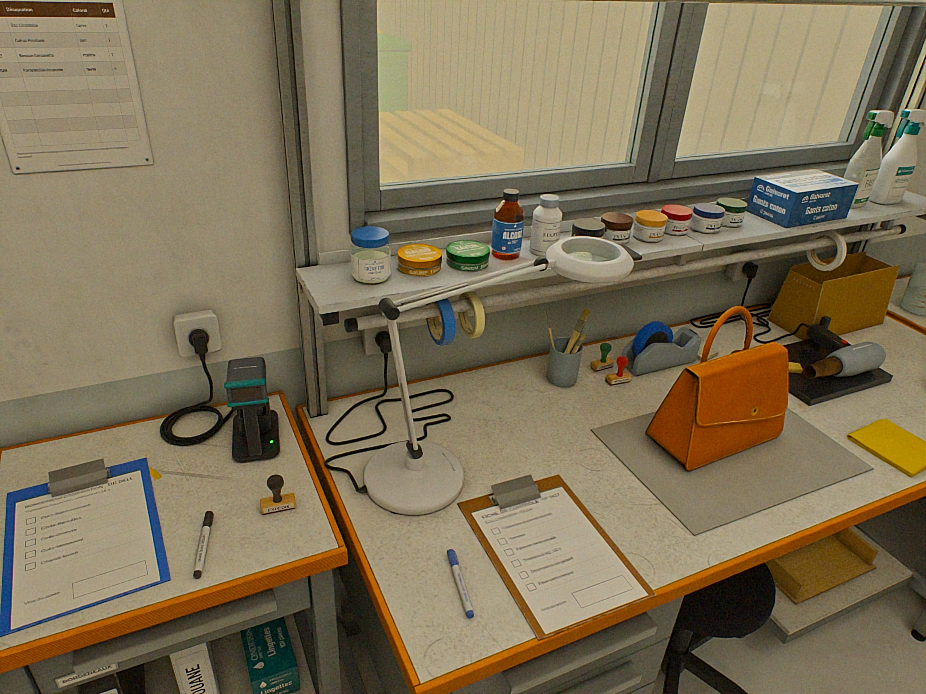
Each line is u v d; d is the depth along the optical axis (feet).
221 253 4.244
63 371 4.191
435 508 4.136
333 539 3.734
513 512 4.187
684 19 4.906
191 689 4.332
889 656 6.810
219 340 4.395
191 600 3.373
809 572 6.778
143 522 3.759
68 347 4.131
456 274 4.306
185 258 4.164
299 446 4.398
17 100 3.402
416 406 5.104
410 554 3.878
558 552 3.928
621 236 4.820
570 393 5.352
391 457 4.450
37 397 4.203
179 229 4.062
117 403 4.447
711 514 4.254
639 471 4.571
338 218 4.461
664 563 3.911
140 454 4.254
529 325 5.666
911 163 5.804
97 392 4.352
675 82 5.148
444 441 4.765
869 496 4.488
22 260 3.784
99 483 3.989
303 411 4.998
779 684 6.489
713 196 5.831
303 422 4.874
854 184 5.442
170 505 3.894
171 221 4.020
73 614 3.255
